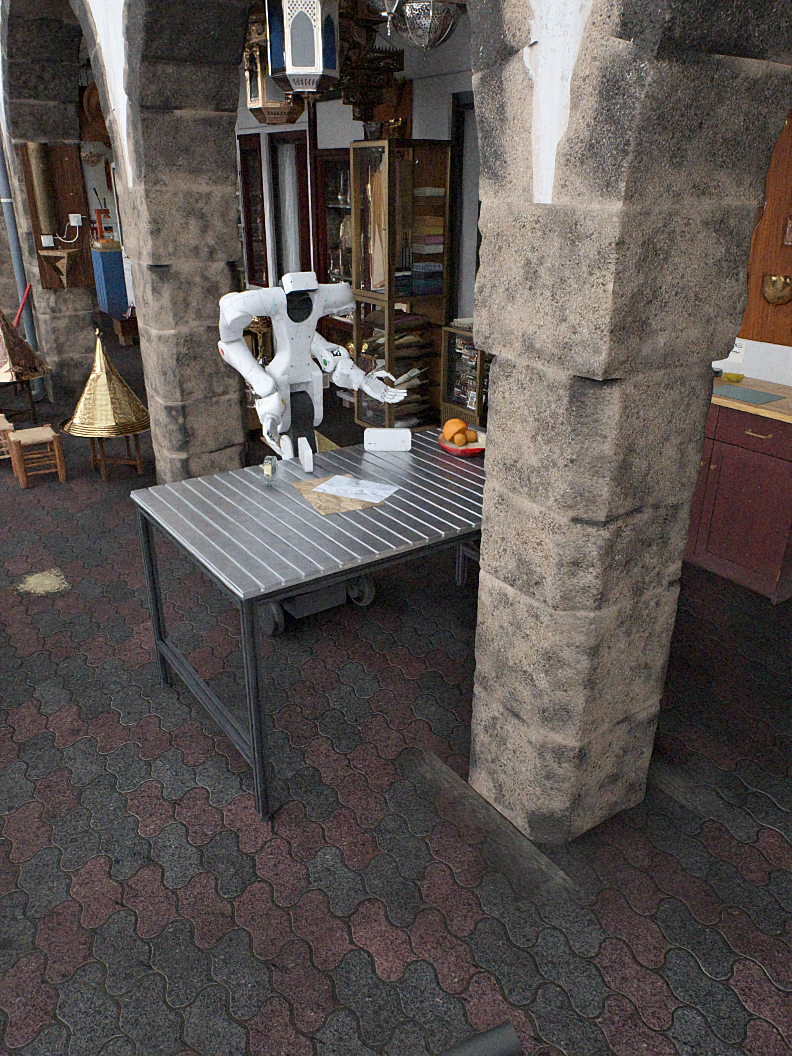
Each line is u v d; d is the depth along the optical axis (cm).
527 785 229.9
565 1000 189.5
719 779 259.5
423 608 361.6
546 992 191.3
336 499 267.4
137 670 315.0
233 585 211.9
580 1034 181.9
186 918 210.1
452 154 544.6
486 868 225.5
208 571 228.6
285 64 352.2
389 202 530.3
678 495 204.7
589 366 175.3
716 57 154.5
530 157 176.8
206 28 354.1
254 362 308.2
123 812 244.6
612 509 191.1
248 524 248.1
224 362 435.6
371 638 337.8
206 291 417.1
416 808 246.8
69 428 495.2
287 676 311.8
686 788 255.6
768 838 236.3
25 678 309.9
